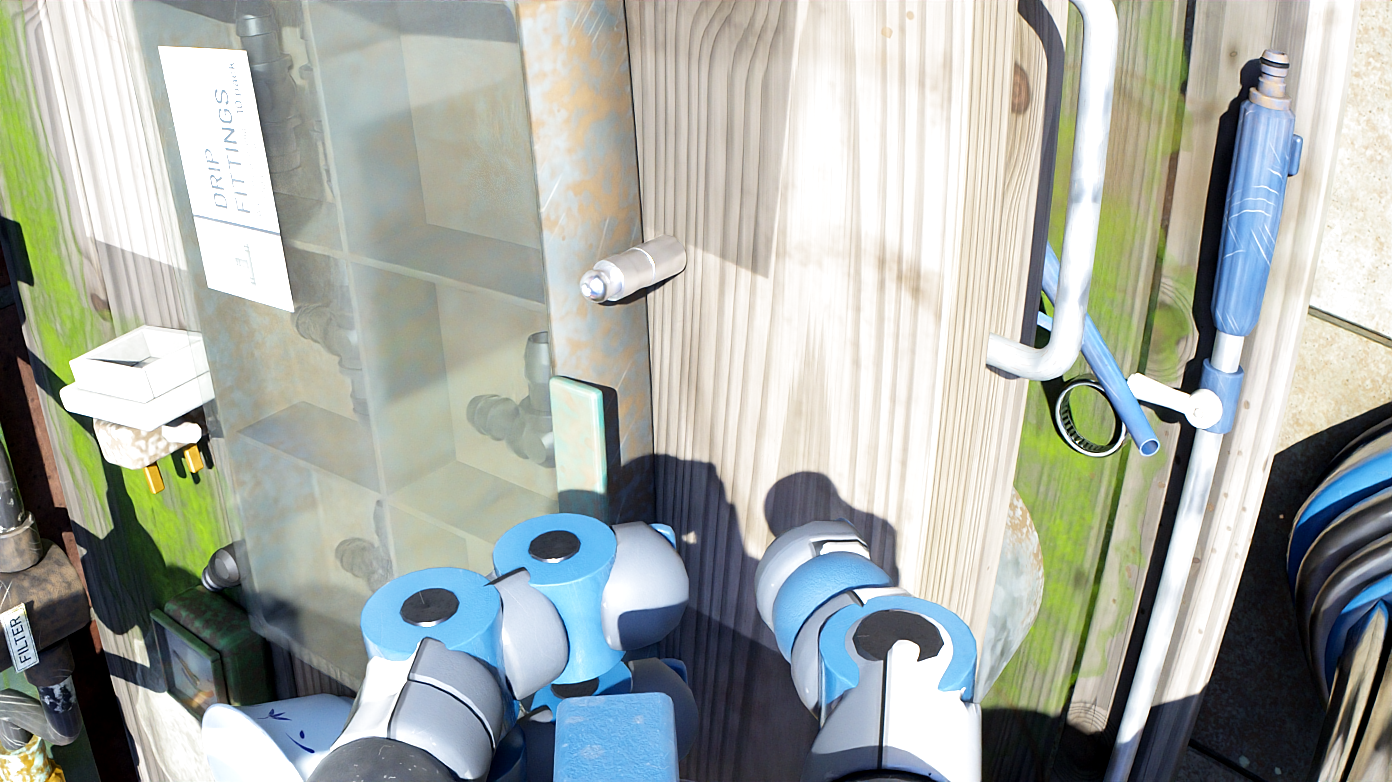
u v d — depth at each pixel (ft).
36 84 1.990
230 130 1.412
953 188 0.959
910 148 0.969
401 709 0.694
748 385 1.244
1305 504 2.833
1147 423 2.089
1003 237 1.276
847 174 1.031
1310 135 1.966
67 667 2.321
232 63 1.345
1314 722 3.449
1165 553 2.702
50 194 2.136
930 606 0.724
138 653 2.823
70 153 2.022
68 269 2.223
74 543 2.885
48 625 2.205
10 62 2.016
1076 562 2.918
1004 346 1.275
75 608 2.222
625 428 1.342
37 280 2.335
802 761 1.442
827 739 0.686
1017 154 1.223
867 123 0.988
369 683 0.739
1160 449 2.590
